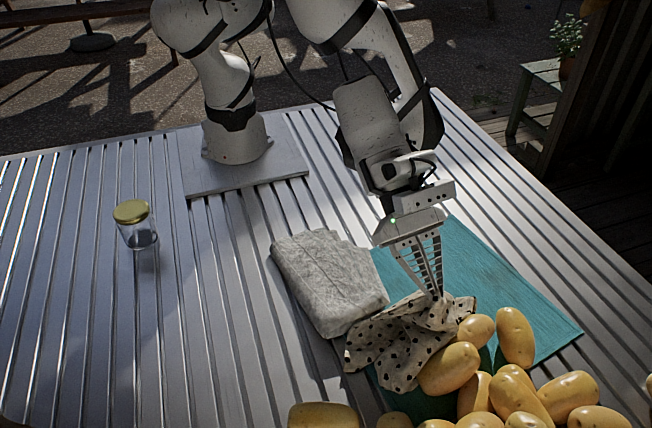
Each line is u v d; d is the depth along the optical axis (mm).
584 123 2112
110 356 720
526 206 990
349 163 737
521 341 677
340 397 667
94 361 711
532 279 835
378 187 638
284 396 668
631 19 1829
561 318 767
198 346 731
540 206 990
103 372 697
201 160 1101
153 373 696
